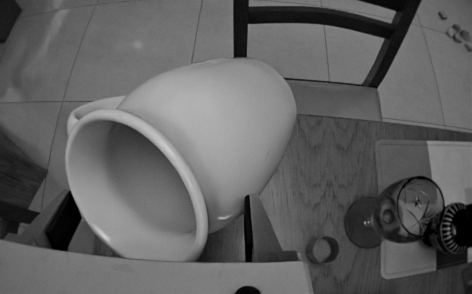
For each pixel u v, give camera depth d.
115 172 0.158
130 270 0.077
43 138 1.291
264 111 0.151
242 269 0.079
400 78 1.361
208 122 0.124
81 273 0.074
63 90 1.361
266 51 1.397
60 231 0.123
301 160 0.473
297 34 1.427
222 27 1.441
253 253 0.108
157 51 1.406
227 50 1.401
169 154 0.102
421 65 1.387
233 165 0.128
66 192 0.136
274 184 0.463
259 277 0.077
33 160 1.261
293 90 0.833
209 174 0.119
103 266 0.077
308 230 0.443
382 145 0.477
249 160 0.134
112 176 0.154
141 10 1.488
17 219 0.547
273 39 1.417
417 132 0.485
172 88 0.130
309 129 0.487
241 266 0.080
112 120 0.107
